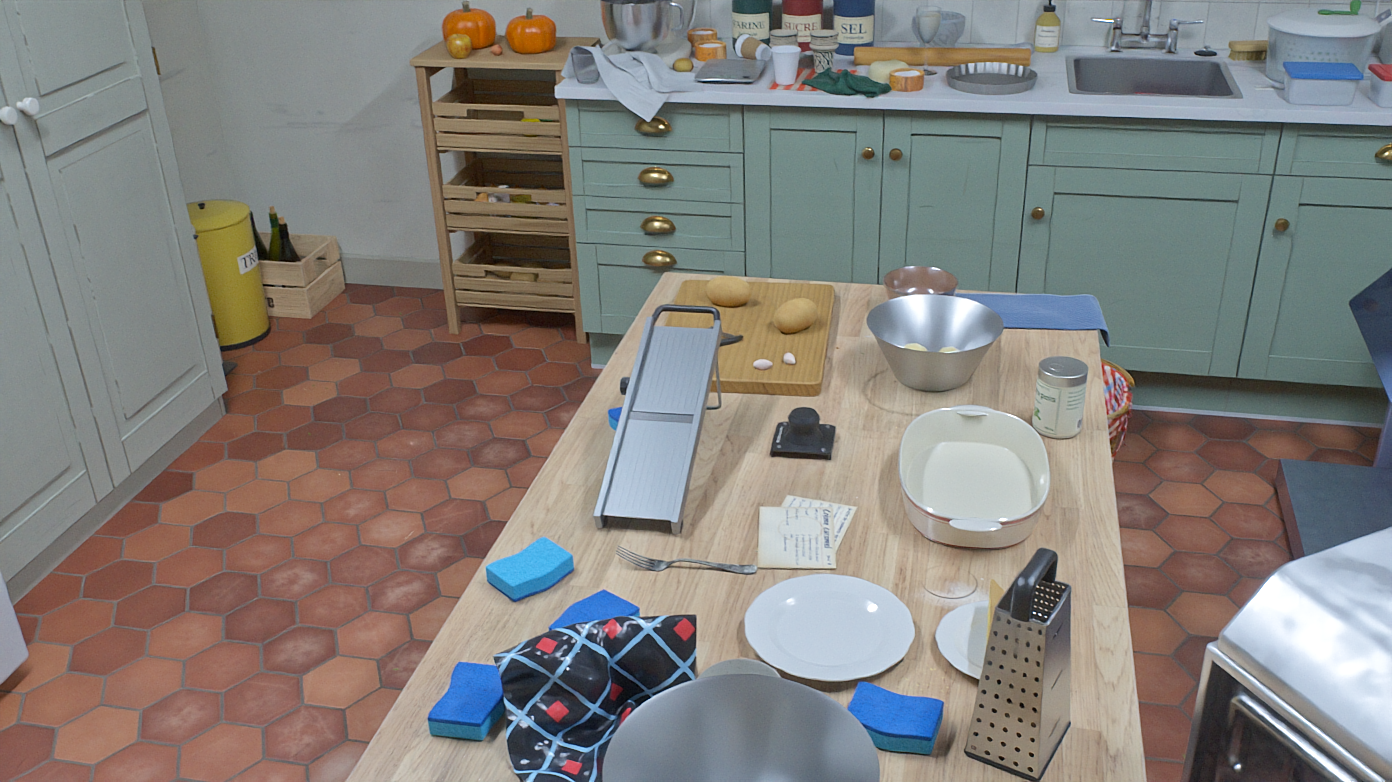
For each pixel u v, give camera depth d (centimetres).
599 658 146.2
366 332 430.6
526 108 386.7
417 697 154.2
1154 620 286.6
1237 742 144.5
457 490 342.0
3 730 265.2
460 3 412.5
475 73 422.2
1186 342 352.7
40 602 303.5
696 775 137.0
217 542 323.5
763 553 177.6
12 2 285.7
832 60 354.0
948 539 177.3
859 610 165.2
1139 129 329.5
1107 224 342.5
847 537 181.1
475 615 167.8
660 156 359.6
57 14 298.8
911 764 142.3
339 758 255.5
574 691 145.6
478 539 321.6
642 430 193.4
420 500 338.2
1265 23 364.4
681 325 238.1
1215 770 148.2
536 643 146.8
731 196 360.5
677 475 187.0
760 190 357.9
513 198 409.1
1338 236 331.2
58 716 268.5
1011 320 240.9
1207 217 336.0
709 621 165.4
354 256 462.9
